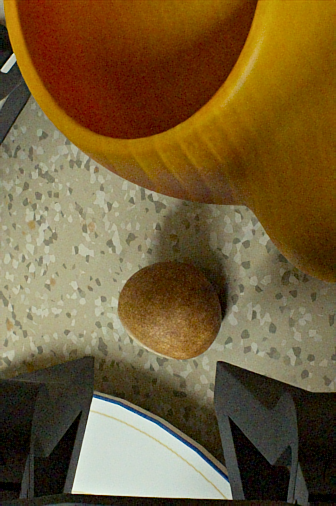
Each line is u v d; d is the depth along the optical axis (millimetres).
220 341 280
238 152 194
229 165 197
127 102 247
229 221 274
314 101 188
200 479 269
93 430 292
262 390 211
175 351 265
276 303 267
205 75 253
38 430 176
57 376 216
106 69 249
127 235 297
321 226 188
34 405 171
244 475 215
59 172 311
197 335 263
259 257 269
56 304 317
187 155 197
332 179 186
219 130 190
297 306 264
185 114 249
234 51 253
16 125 320
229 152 194
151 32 255
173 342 263
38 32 231
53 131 311
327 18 182
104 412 288
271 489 212
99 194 302
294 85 185
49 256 317
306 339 263
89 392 239
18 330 329
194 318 262
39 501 130
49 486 209
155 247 291
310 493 159
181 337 262
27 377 212
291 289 264
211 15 255
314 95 187
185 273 267
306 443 171
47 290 319
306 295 262
